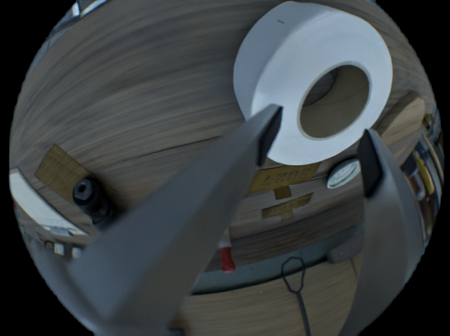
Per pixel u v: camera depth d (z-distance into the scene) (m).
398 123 0.217
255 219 0.459
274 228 0.595
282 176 0.304
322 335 0.308
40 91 0.091
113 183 0.228
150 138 0.182
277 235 0.582
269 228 0.577
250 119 0.063
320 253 0.536
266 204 0.389
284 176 0.301
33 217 0.261
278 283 0.483
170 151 0.204
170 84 0.140
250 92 0.109
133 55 0.111
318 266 0.491
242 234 0.563
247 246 0.573
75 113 0.130
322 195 0.440
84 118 0.139
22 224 0.317
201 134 0.193
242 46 0.120
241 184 0.052
